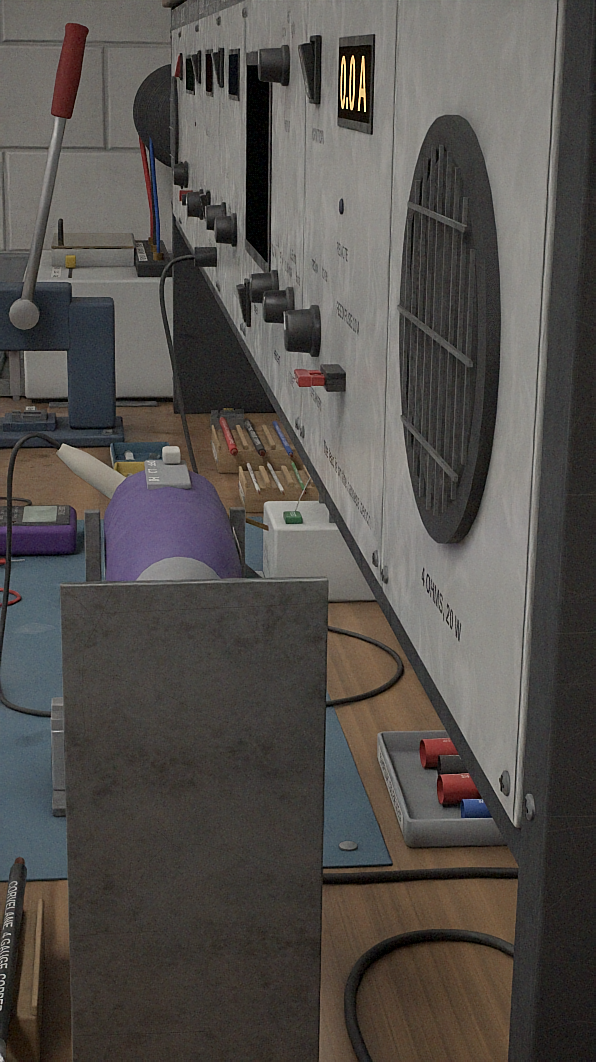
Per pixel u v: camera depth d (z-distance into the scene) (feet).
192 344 7.759
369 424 2.206
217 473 6.708
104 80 10.755
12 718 4.151
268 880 2.136
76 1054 2.172
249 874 2.131
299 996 2.188
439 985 2.982
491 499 1.529
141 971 2.150
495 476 1.511
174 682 2.046
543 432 1.350
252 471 6.281
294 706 2.074
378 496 2.146
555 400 1.312
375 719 4.197
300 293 2.919
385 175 2.049
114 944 2.135
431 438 1.721
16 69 10.672
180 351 7.761
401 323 1.890
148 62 10.757
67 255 9.495
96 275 9.202
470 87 1.581
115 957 2.140
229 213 4.408
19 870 3.108
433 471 1.757
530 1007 1.429
